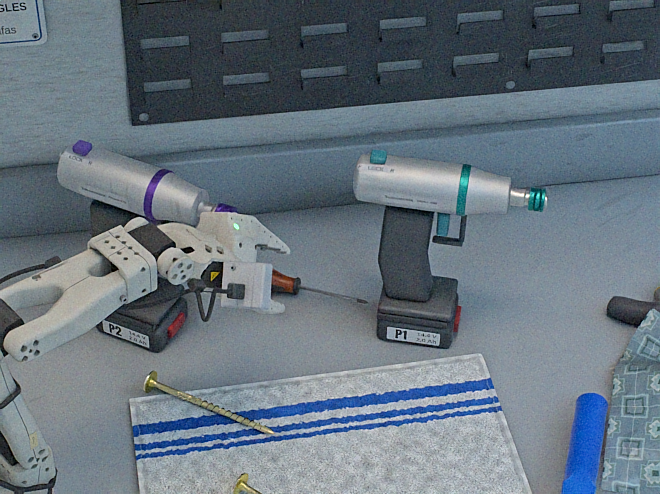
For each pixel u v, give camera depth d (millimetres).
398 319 1421
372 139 1543
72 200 1522
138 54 1432
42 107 1462
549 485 1320
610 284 1507
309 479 1316
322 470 1323
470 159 1571
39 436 1149
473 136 1551
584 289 1501
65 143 1496
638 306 1450
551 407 1386
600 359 1431
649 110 1585
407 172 1321
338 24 1452
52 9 1389
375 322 1463
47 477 1198
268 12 1424
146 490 1304
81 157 1329
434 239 1378
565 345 1444
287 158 1530
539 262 1528
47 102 1459
